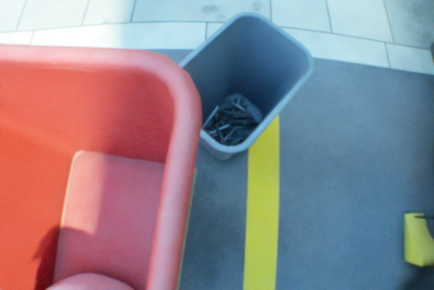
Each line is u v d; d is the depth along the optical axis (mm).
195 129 240
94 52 253
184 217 228
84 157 820
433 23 1137
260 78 833
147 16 1115
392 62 1079
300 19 1117
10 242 553
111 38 1091
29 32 1108
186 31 1096
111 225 776
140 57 251
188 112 239
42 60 257
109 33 1097
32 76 294
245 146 539
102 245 763
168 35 1092
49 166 696
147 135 509
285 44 619
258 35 668
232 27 622
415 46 1103
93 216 781
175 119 243
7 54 256
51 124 542
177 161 230
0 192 516
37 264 656
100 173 810
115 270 747
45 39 1097
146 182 805
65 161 776
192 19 1110
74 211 783
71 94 342
